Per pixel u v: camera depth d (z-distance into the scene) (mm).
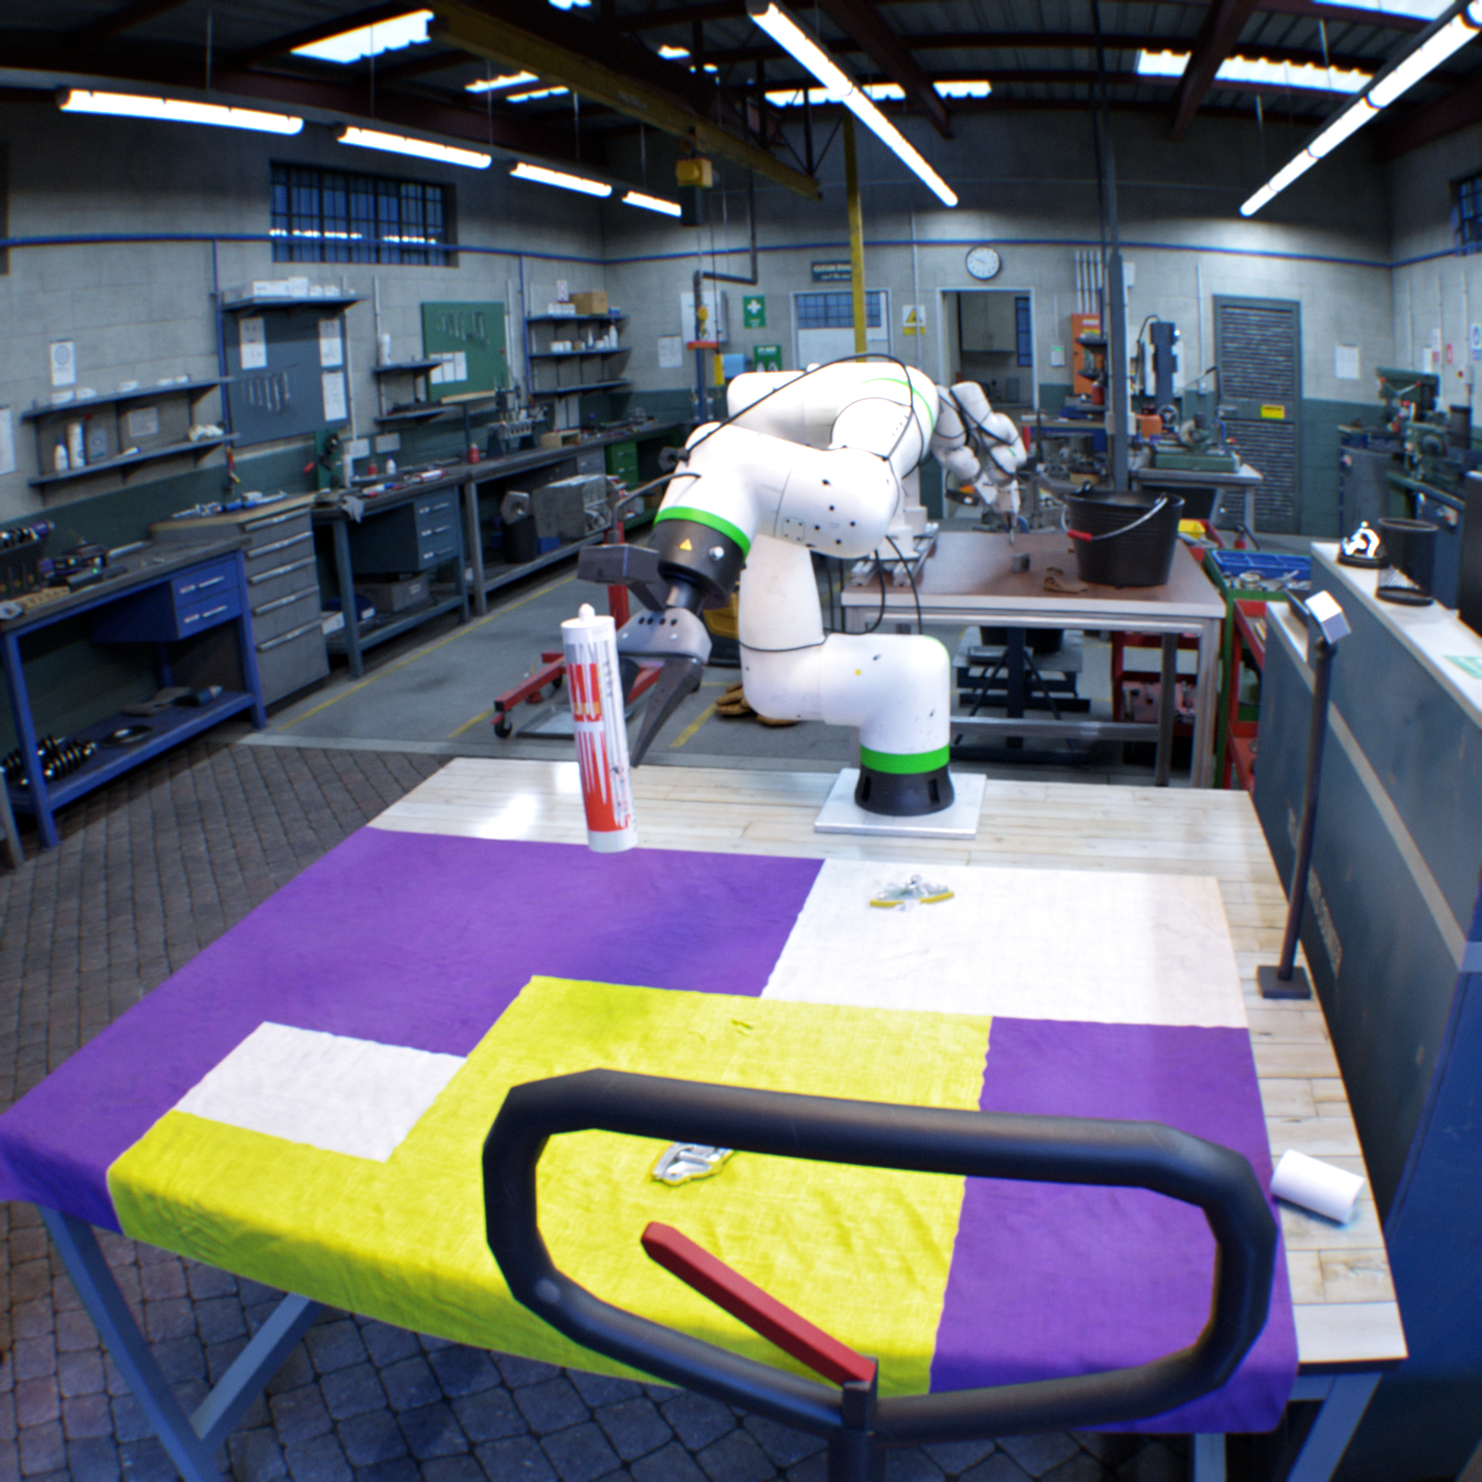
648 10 4558
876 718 1745
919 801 1764
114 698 5042
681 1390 1698
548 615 7131
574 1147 1079
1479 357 6277
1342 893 1442
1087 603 2882
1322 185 8130
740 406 1613
